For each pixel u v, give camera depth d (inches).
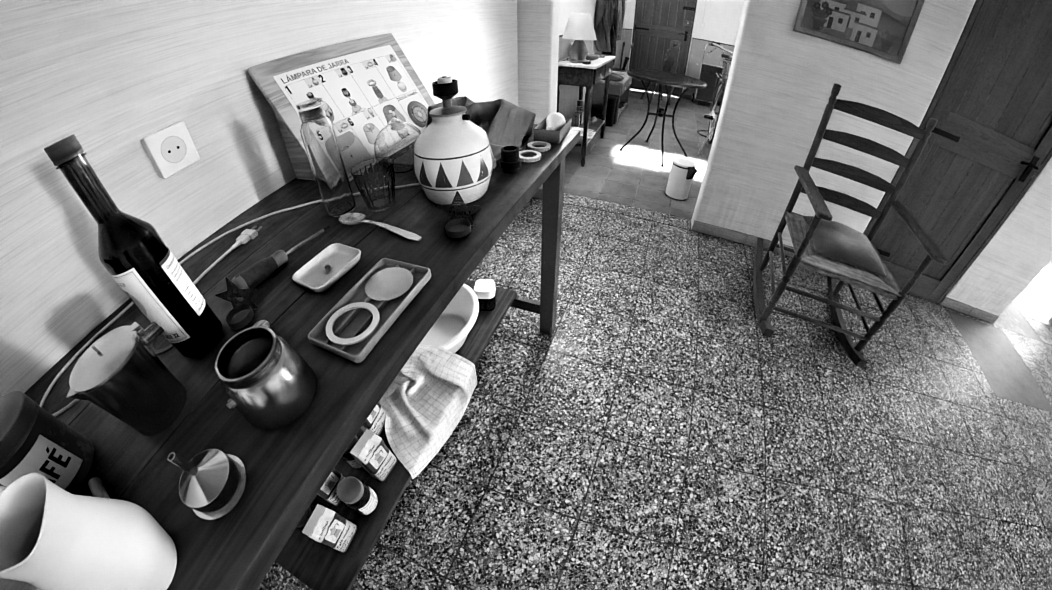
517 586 34.29
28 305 12.45
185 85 18.72
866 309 66.13
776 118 60.91
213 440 12.36
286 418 12.97
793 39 49.80
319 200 27.39
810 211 70.23
